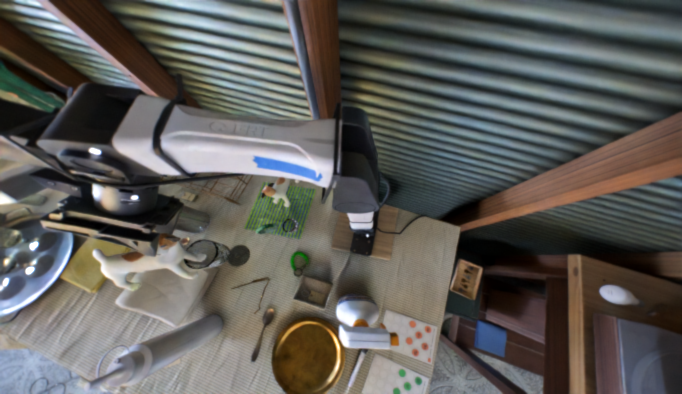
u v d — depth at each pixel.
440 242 0.604
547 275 0.731
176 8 0.389
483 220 0.663
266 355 0.505
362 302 0.447
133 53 0.509
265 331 0.524
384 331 0.301
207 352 0.509
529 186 0.503
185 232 0.629
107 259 0.321
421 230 0.619
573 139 0.376
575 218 0.619
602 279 0.595
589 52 0.255
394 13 0.286
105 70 0.719
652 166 0.288
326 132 0.170
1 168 0.731
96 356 0.510
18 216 0.659
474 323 1.115
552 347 0.646
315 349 0.504
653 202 0.452
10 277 0.582
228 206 0.660
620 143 0.339
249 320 0.534
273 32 0.374
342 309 0.429
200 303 0.552
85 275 0.574
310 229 0.626
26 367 1.234
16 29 0.636
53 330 0.533
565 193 0.404
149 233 0.268
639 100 0.287
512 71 0.302
